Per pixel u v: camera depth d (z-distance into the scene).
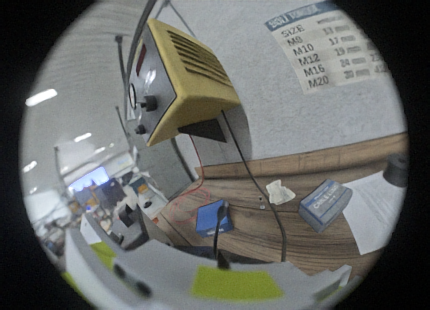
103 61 1.052
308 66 0.126
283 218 0.156
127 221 0.110
